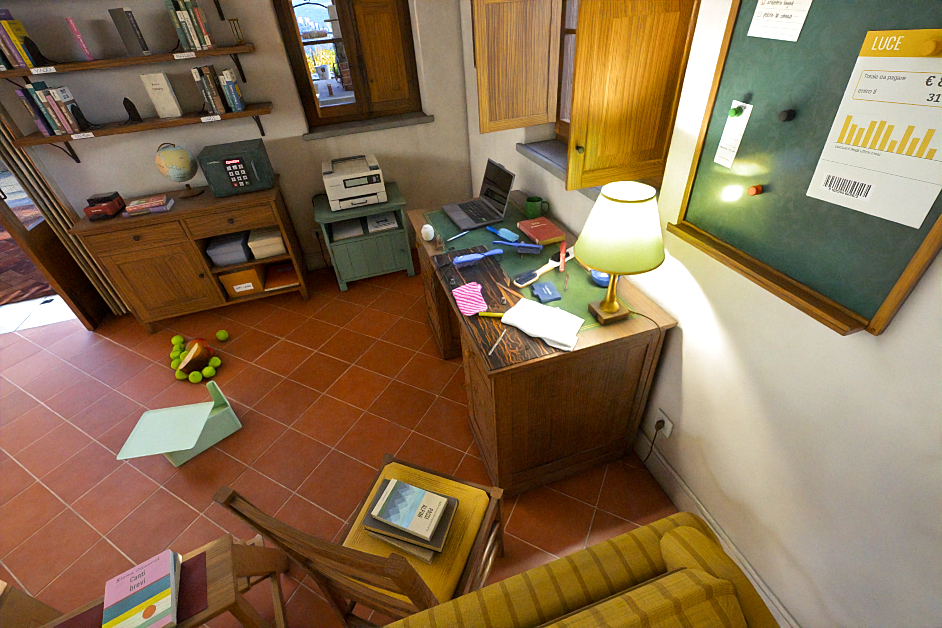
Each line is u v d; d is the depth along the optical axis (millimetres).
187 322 2944
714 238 1157
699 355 1351
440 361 2431
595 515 1654
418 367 2405
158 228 2501
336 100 4248
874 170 775
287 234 2802
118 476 1964
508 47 1884
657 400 1634
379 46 2818
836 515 1024
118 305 3026
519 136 2295
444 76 2914
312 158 2958
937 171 692
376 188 2788
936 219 708
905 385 819
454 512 1198
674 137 1235
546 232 1904
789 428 1094
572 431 1620
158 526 1752
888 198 764
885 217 775
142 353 2699
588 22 1114
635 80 1232
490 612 556
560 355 1301
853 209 823
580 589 570
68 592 1570
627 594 538
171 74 2473
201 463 1987
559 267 1684
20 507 1871
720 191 1111
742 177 1039
